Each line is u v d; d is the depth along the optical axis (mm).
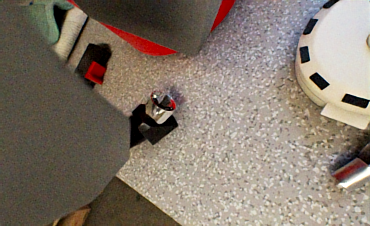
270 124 175
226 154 187
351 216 133
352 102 126
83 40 387
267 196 161
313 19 152
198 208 185
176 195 200
